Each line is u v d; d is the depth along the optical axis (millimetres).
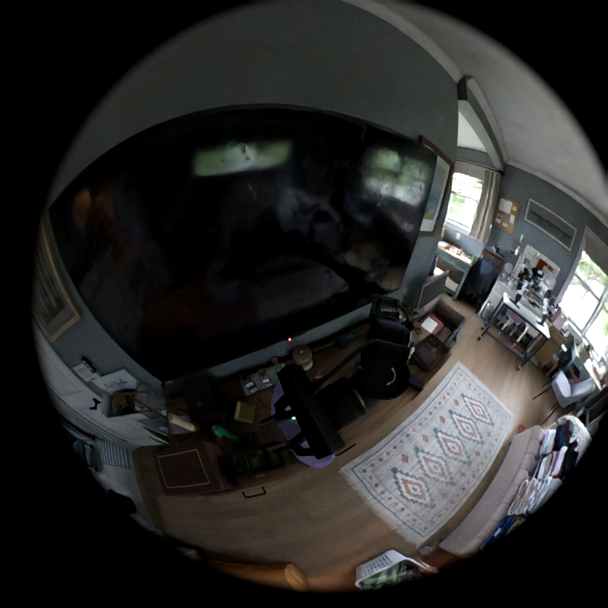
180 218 181
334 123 208
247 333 398
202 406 423
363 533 343
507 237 1674
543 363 1060
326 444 132
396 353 196
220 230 233
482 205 1838
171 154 116
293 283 387
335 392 223
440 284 1191
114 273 133
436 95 369
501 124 498
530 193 1032
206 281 266
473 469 589
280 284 369
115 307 153
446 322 1376
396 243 507
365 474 814
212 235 229
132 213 121
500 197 1531
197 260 236
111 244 111
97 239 85
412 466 811
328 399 216
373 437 1081
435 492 544
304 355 704
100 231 85
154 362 265
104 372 229
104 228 90
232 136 153
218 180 185
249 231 264
